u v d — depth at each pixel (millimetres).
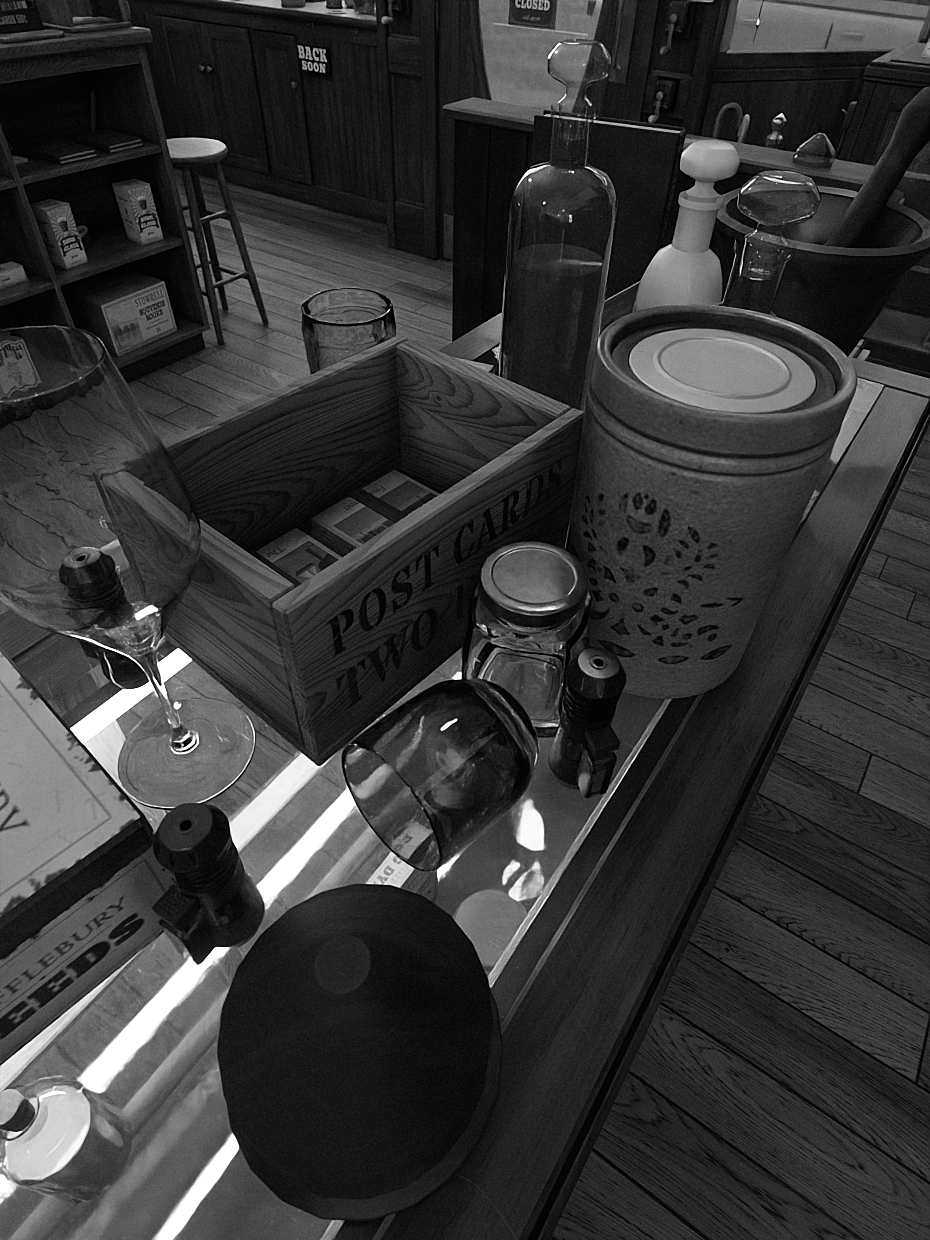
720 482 350
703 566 388
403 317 3418
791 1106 1227
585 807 1424
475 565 454
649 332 409
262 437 478
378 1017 248
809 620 525
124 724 1745
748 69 2830
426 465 583
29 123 2546
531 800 1432
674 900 376
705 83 2787
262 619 357
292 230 4227
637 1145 1184
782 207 719
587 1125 318
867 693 1869
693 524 370
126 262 2662
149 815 690
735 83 2846
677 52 2795
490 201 1661
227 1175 1007
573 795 1442
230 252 3955
